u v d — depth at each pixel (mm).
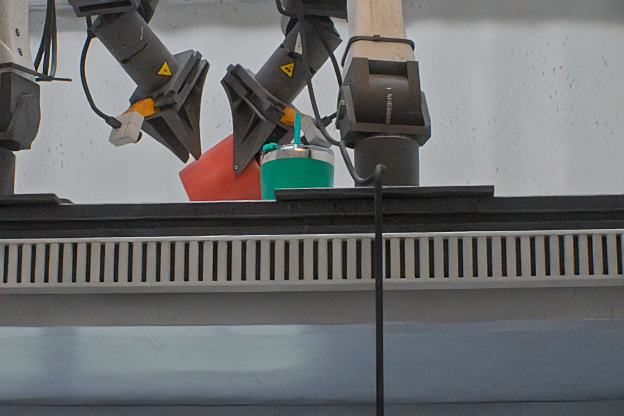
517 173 2435
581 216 1403
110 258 1377
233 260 1368
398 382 2072
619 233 1346
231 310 1398
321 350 1825
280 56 1913
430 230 1404
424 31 2494
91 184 2485
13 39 1565
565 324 1389
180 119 1900
